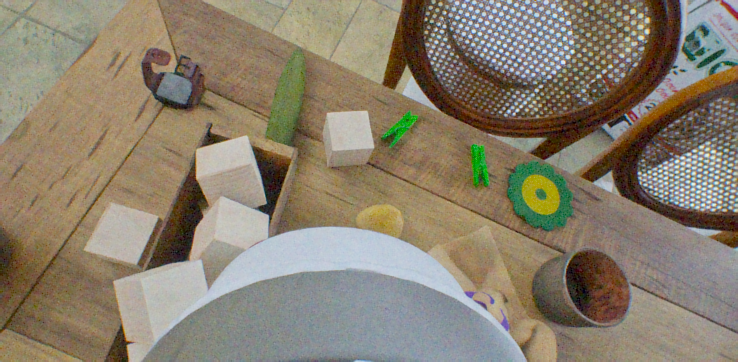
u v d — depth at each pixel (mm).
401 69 847
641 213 596
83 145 473
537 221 552
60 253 430
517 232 548
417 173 546
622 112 720
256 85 545
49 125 474
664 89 1401
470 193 551
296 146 526
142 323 315
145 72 473
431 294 63
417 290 62
